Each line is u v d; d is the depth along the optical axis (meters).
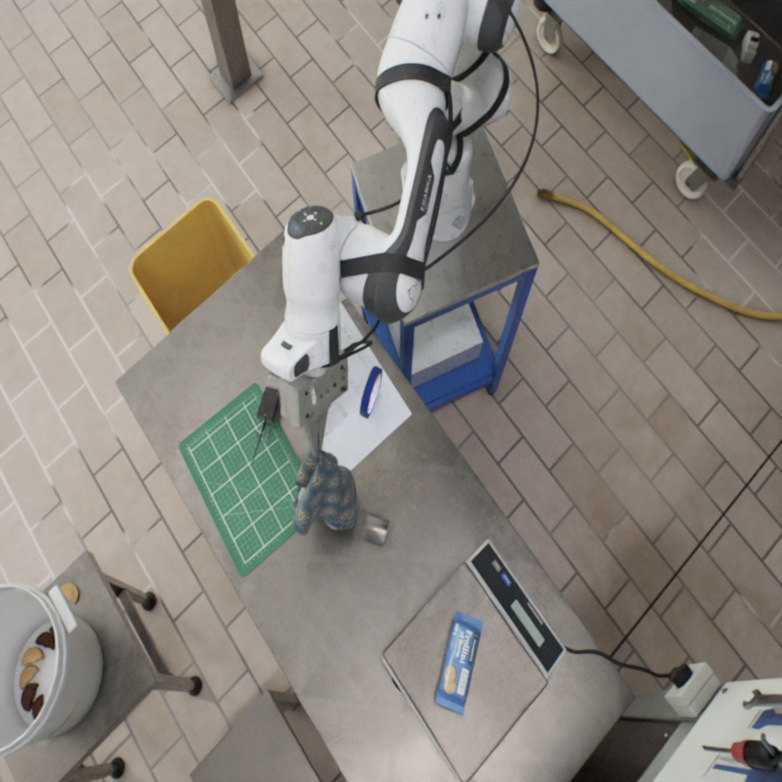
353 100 2.703
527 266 1.647
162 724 2.034
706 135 2.284
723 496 2.220
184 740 2.020
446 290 1.630
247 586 1.410
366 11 2.837
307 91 2.719
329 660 1.366
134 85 2.736
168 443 1.503
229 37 2.522
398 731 1.326
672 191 2.565
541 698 1.341
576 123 2.660
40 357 2.389
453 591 1.317
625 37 2.347
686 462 2.255
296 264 0.925
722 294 2.436
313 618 1.390
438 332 2.127
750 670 2.063
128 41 2.802
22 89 2.735
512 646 1.286
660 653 2.079
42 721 1.330
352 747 1.318
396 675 1.273
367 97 2.707
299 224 0.922
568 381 2.344
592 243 2.502
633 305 2.426
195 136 2.660
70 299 2.455
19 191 2.593
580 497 2.224
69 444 2.294
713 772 0.931
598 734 1.321
